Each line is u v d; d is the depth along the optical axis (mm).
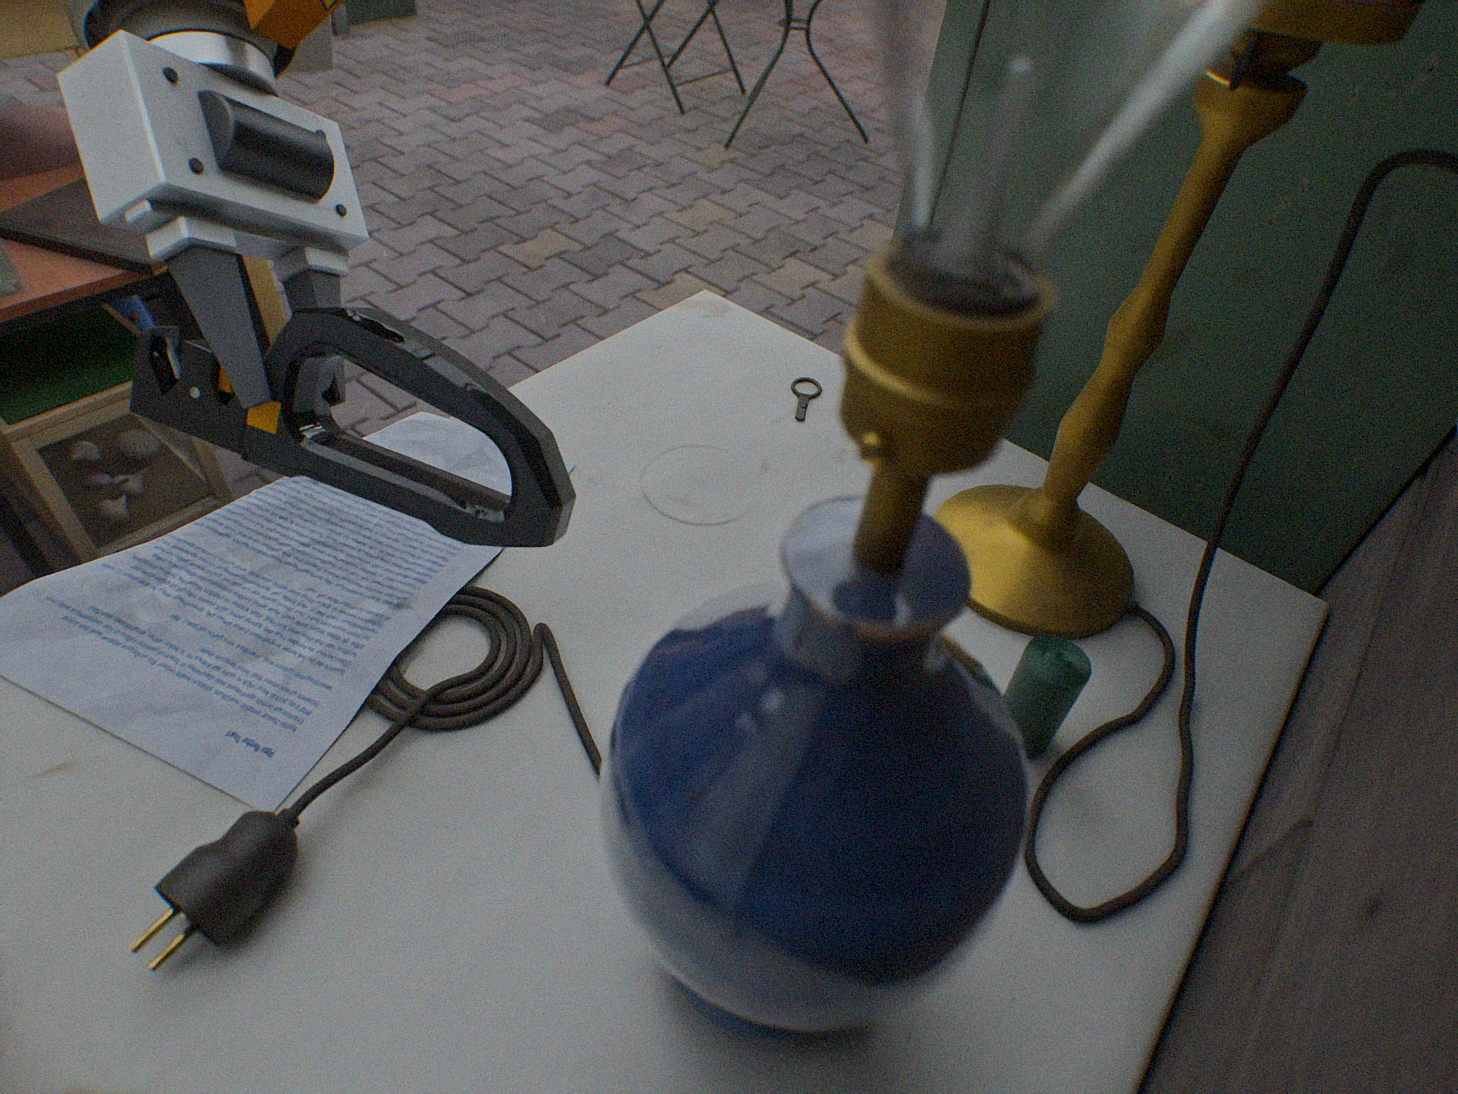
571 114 3062
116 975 329
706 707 231
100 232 1221
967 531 530
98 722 404
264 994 329
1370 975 230
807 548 207
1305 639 515
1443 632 335
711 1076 323
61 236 1203
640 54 3658
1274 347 558
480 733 420
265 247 423
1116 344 427
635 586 499
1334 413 554
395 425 581
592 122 3032
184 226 368
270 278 1759
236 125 375
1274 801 409
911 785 216
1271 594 541
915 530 195
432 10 3880
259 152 388
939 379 152
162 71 364
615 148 2860
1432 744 282
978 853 226
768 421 626
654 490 561
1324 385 550
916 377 154
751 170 2835
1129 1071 336
